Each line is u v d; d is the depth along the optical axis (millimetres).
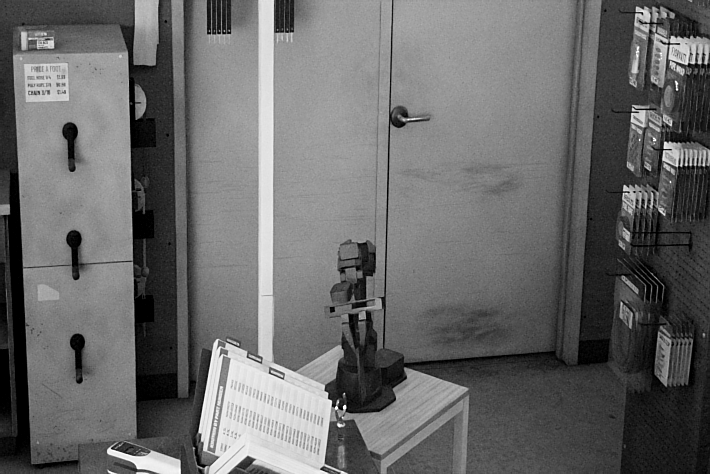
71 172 5387
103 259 5504
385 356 4075
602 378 6558
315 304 6435
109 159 5407
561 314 6681
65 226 5436
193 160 6130
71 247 5427
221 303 6330
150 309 5989
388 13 6151
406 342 6588
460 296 6590
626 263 5321
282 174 6238
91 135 5367
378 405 3902
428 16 6201
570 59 6405
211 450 3047
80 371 5529
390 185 6366
